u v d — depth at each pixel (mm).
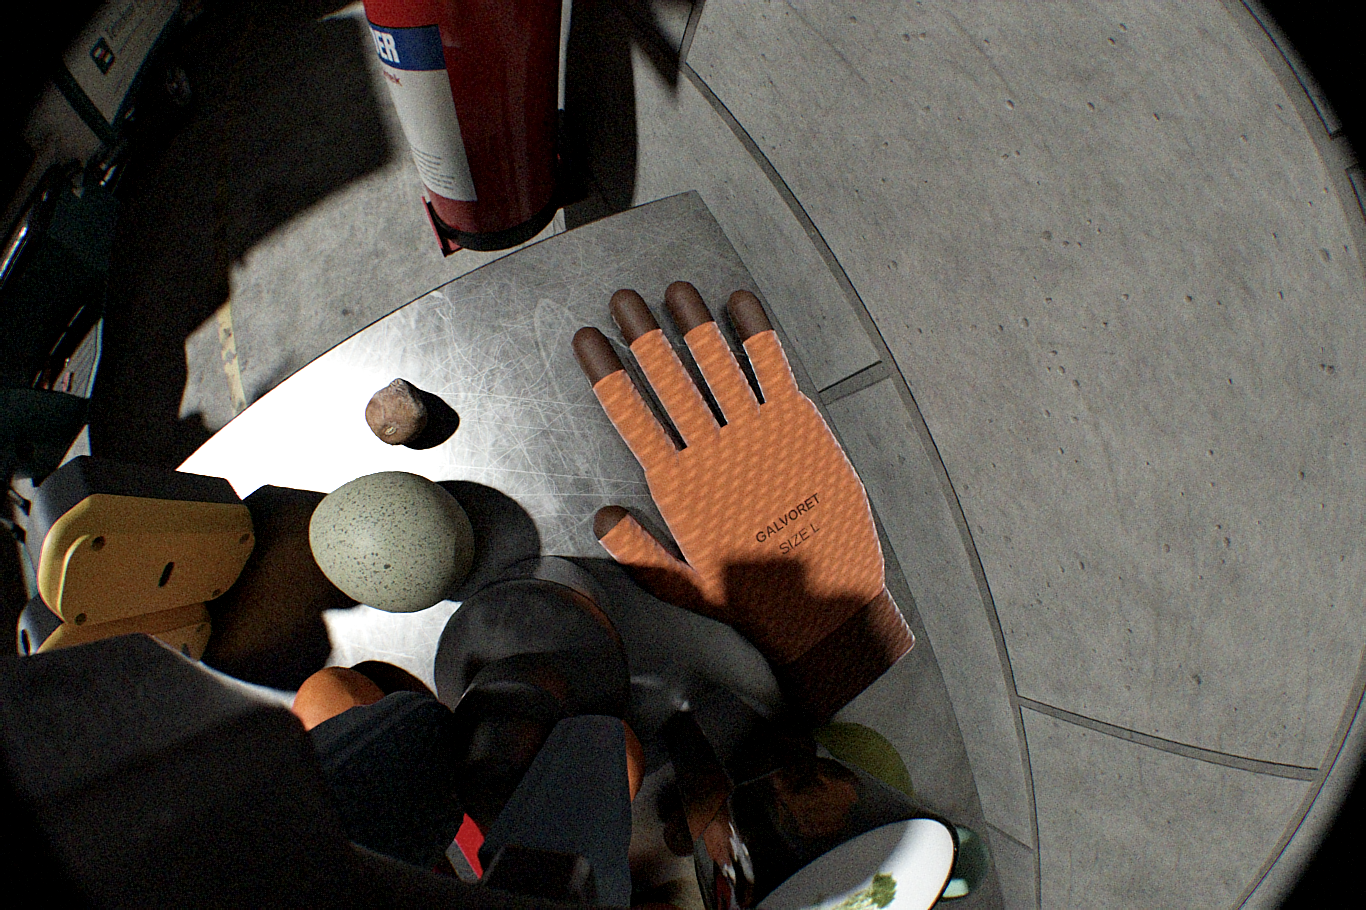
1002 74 82
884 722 237
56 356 392
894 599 245
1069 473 139
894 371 212
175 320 796
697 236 241
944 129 116
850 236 190
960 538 218
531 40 211
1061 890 184
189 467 162
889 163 146
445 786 76
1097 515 131
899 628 225
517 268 217
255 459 176
